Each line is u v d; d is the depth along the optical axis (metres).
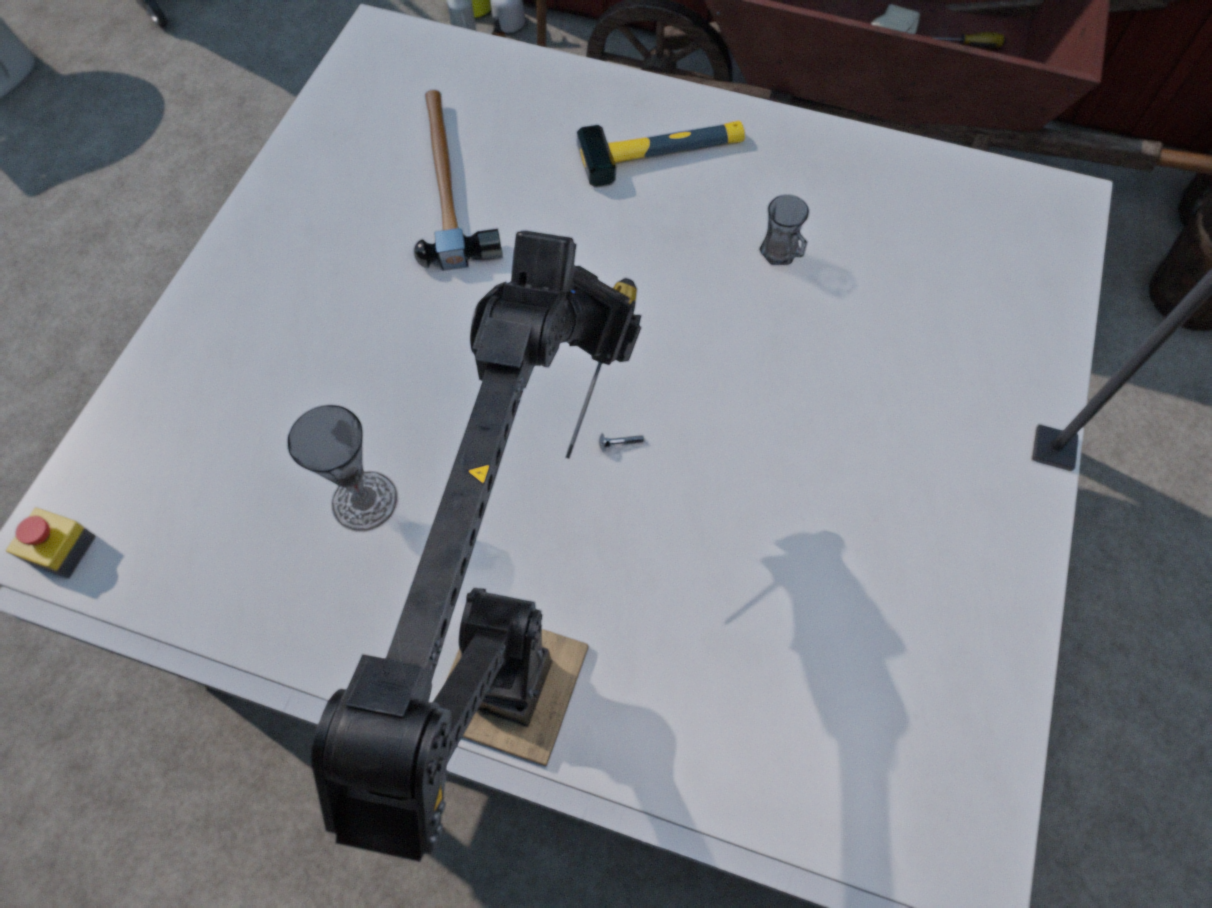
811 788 1.141
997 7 2.232
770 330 1.450
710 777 1.146
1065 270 1.506
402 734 0.640
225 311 1.462
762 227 1.544
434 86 1.692
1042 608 1.247
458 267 1.499
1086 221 1.553
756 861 1.106
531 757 1.140
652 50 2.444
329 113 1.659
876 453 1.352
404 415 1.378
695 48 2.358
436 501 1.314
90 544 1.280
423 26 1.765
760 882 1.095
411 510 1.308
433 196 1.572
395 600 1.248
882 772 1.150
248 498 1.315
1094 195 1.579
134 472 1.333
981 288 1.489
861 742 1.166
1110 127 2.593
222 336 1.441
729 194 1.577
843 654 1.217
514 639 1.028
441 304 1.470
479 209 1.559
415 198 1.570
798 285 1.490
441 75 1.705
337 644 1.220
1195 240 2.144
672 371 1.415
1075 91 1.828
